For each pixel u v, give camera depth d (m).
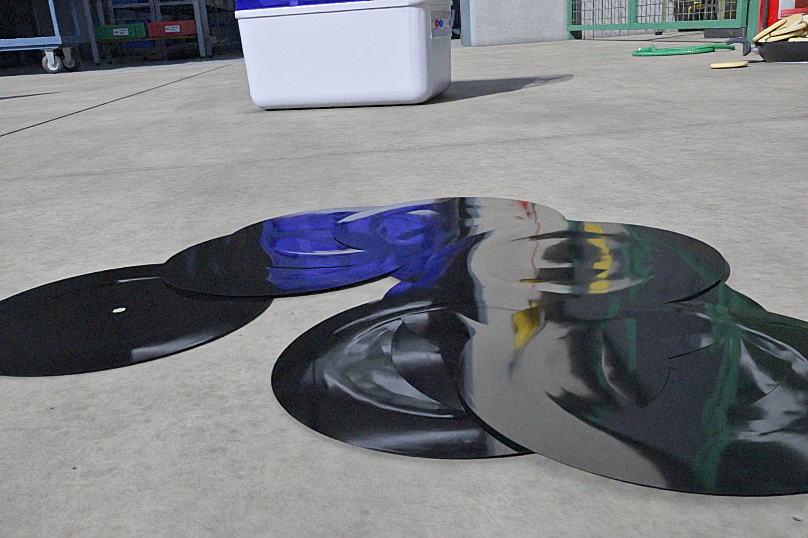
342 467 0.263
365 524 0.232
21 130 1.484
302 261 0.497
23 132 1.444
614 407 0.284
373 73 1.449
